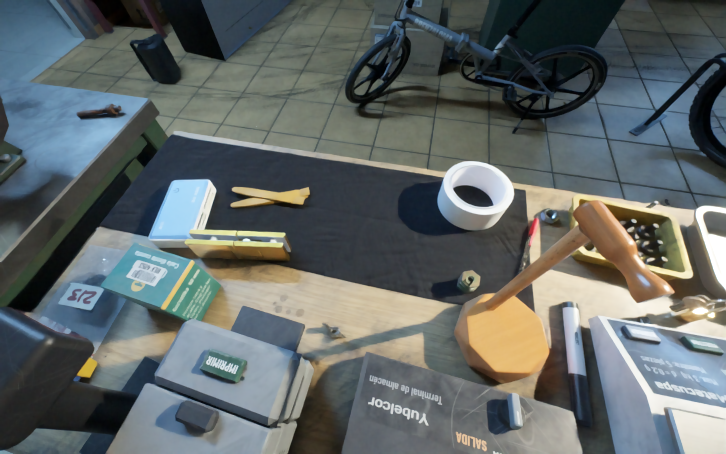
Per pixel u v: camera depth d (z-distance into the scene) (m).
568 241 0.211
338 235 0.458
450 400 0.308
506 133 1.831
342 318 0.392
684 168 1.643
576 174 1.645
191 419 0.231
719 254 0.420
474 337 0.343
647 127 1.811
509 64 1.909
